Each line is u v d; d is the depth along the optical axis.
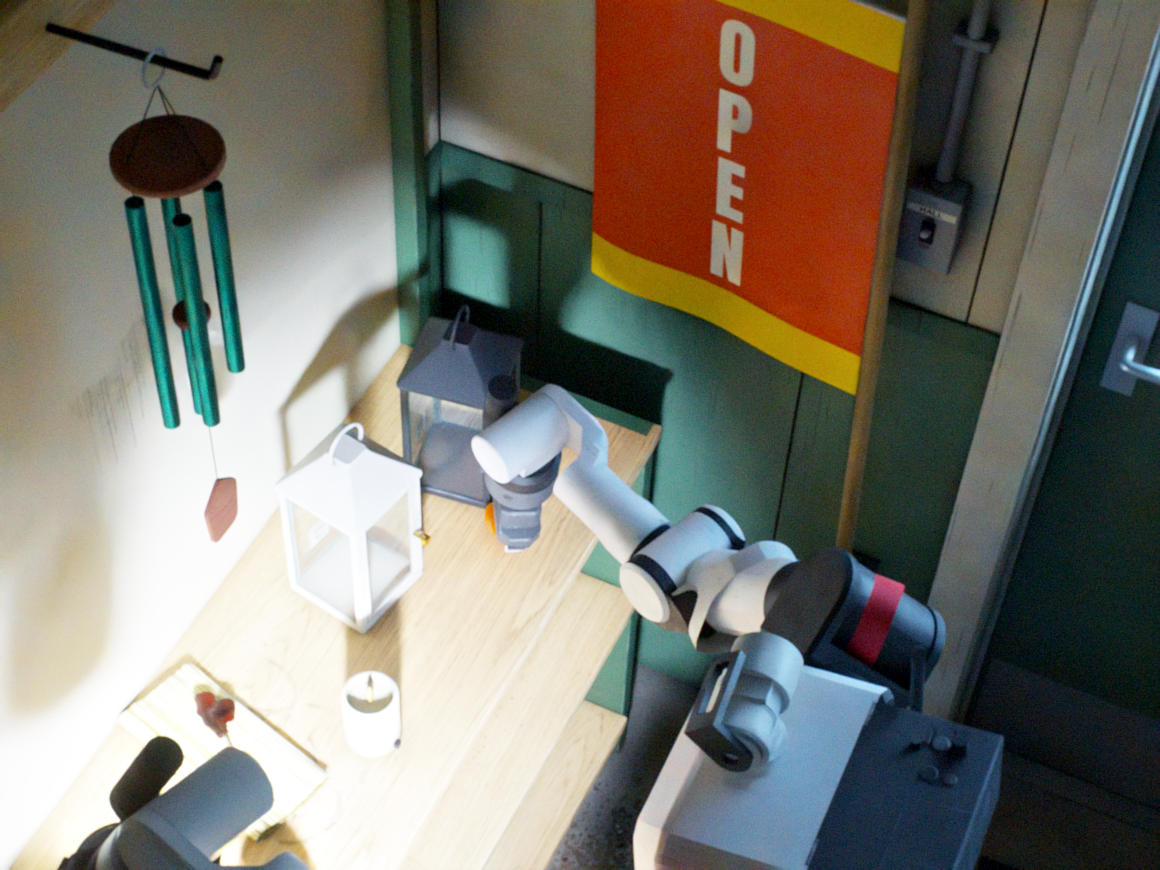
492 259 2.922
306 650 2.505
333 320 2.604
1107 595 3.005
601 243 2.764
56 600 2.172
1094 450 2.813
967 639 3.020
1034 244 2.445
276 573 2.581
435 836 2.735
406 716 2.447
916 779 1.838
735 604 2.122
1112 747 3.246
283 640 2.513
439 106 2.763
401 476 2.414
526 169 2.762
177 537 2.400
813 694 1.913
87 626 2.262
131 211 1.811
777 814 1.824
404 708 2.455
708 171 2.555
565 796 3.163
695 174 2.571
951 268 2.550
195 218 2.161
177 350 2.231
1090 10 2.185
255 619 2.532
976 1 2.224
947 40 2.313
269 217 2.325
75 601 2.214
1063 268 2.451
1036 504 2.938
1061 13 2.221
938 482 2.833
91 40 1.721
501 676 2.491
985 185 2.434
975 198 2.455
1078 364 2.705
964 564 2.906
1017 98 2.326
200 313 1.882
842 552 1.995
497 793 2.783
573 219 2.791
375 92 2.473
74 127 1.876
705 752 1.779
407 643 2.518
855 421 2.672
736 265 2.642
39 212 1.872
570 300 2.909
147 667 2.449
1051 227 2.416
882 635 1.974
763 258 2.598
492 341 2.539
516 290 2.946
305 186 2.385
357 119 2.452
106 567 2.255
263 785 1.622
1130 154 2.349
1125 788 3.304
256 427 2.499
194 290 1.857
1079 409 2.772
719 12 2.368
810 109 2.382
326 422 2.703
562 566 2.607
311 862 2.311
